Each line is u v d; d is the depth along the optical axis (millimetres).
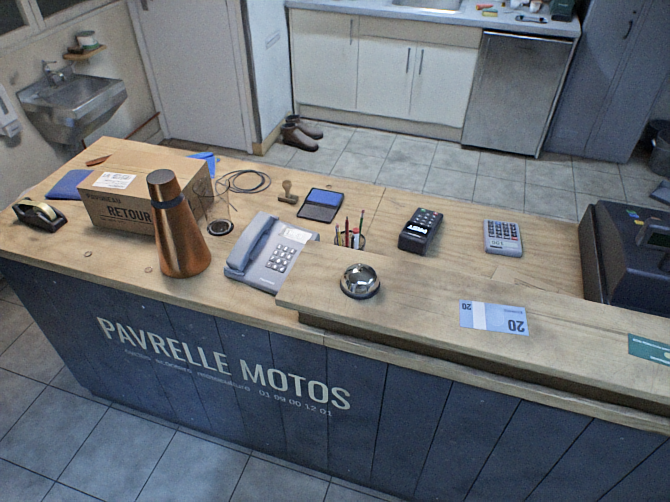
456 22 2920
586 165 3338
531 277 1224
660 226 895
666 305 990
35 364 2088
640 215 1171
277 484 1719
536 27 2798
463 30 2974
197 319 1251
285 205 1446
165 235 1128
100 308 1387
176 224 1115
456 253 1290
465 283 993
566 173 3258
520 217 1409
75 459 1777
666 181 3121
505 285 990
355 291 944
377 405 1259
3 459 1771
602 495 1216
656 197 3049
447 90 3267
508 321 917
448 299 960
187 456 1792
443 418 1200
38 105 2339
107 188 1268
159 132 3511
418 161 3356
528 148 3323
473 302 953
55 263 1254
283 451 1691
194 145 3507
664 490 1112
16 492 1683
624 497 1189
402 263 1037
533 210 2943
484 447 1234
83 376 1827
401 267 1028
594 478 1172
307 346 1171
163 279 1212
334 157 3388
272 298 1166
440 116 3412
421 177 3206
